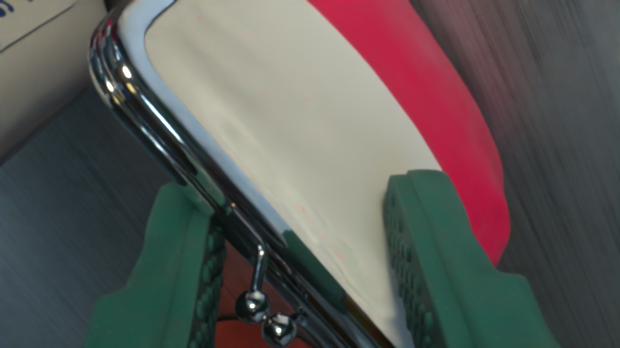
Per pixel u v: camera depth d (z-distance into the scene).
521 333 0.079
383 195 0.131
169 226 0.104
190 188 0.105
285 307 0.264
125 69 0.097
